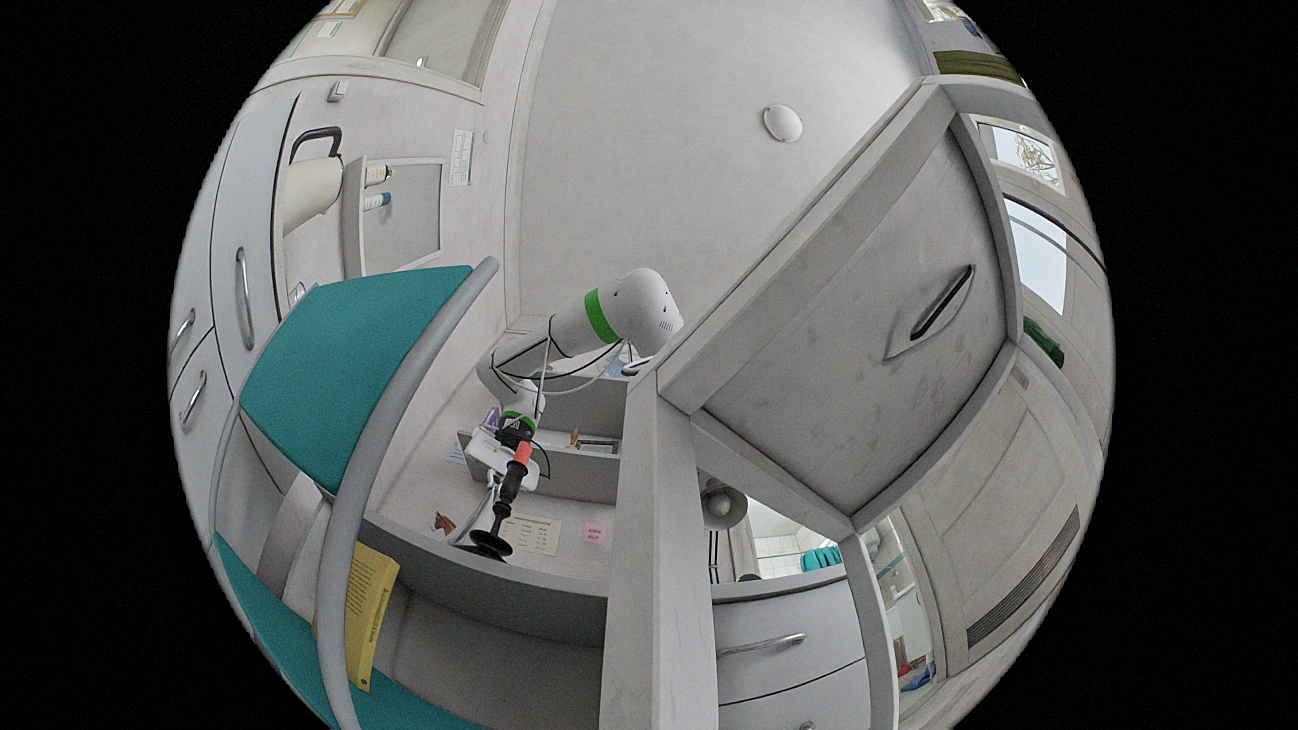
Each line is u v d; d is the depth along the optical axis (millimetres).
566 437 1366
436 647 420
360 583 165
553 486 1047
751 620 308
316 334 148
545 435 1358
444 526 551
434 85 640
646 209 1882
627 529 118
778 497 227
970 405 208
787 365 199
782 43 1117
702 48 1248
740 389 209
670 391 178
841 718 104
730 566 888
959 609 329
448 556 323
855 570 241
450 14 765
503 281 2025
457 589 401
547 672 469
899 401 214
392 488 912
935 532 742
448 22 833
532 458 981
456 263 1366
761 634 286
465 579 354
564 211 1888
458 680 353
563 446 1316
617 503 138
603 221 1924
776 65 1252
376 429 104
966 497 623
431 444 1174
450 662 397
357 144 444
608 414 1334
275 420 85
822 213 134
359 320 162
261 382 100
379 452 102
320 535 267
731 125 1562
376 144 536
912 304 171
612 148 1679
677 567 96
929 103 68
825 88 1279
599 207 1878
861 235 129
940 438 236
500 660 464
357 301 180
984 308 160
